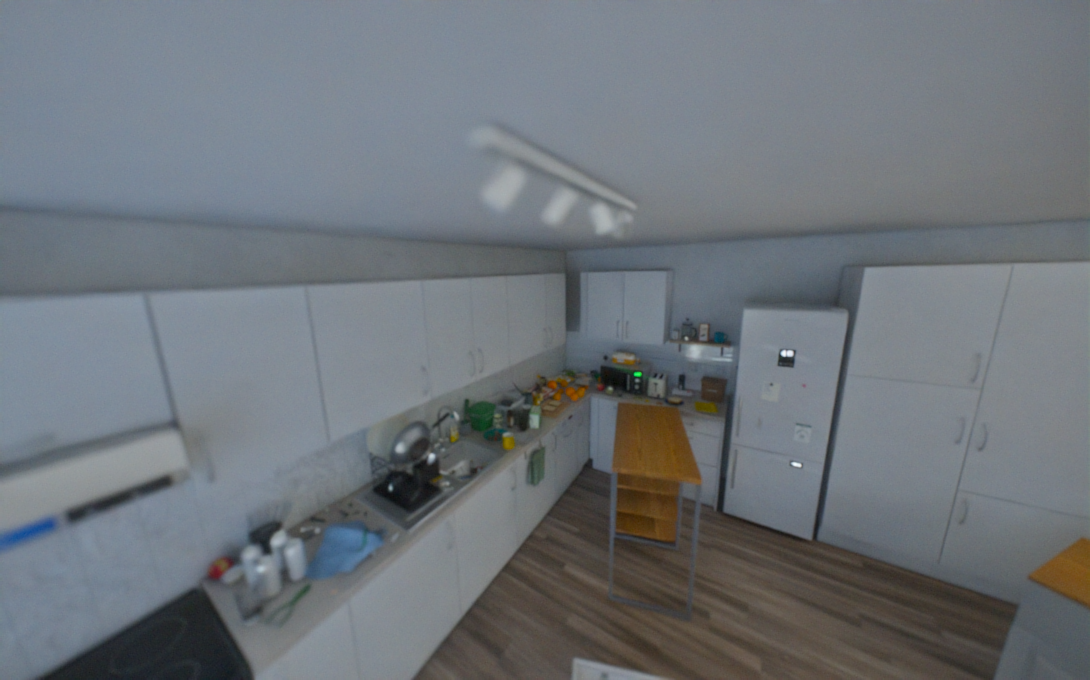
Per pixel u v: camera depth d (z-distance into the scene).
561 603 2.198
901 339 2.151
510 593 2.276
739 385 2.649
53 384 0.891
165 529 1.317
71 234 1.082
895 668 1.801
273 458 1.337
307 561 1.499
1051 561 1.541
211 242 1.364
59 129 0.487
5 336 0.827
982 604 2.122
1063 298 1.789
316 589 1.364
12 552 1.036
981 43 0.347
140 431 1.020
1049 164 0.809
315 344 1.433
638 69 0.376
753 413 2.630
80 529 1.142
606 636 1.994
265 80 0.379
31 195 0.848
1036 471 1.941
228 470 1.219
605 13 0.292
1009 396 1.948
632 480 2.696
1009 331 1.907
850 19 0.307
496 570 2.280
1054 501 1.924
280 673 1.164
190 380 1.114
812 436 2.447
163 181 0.758
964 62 0.379
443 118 0.484
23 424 0.859
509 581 2.364
